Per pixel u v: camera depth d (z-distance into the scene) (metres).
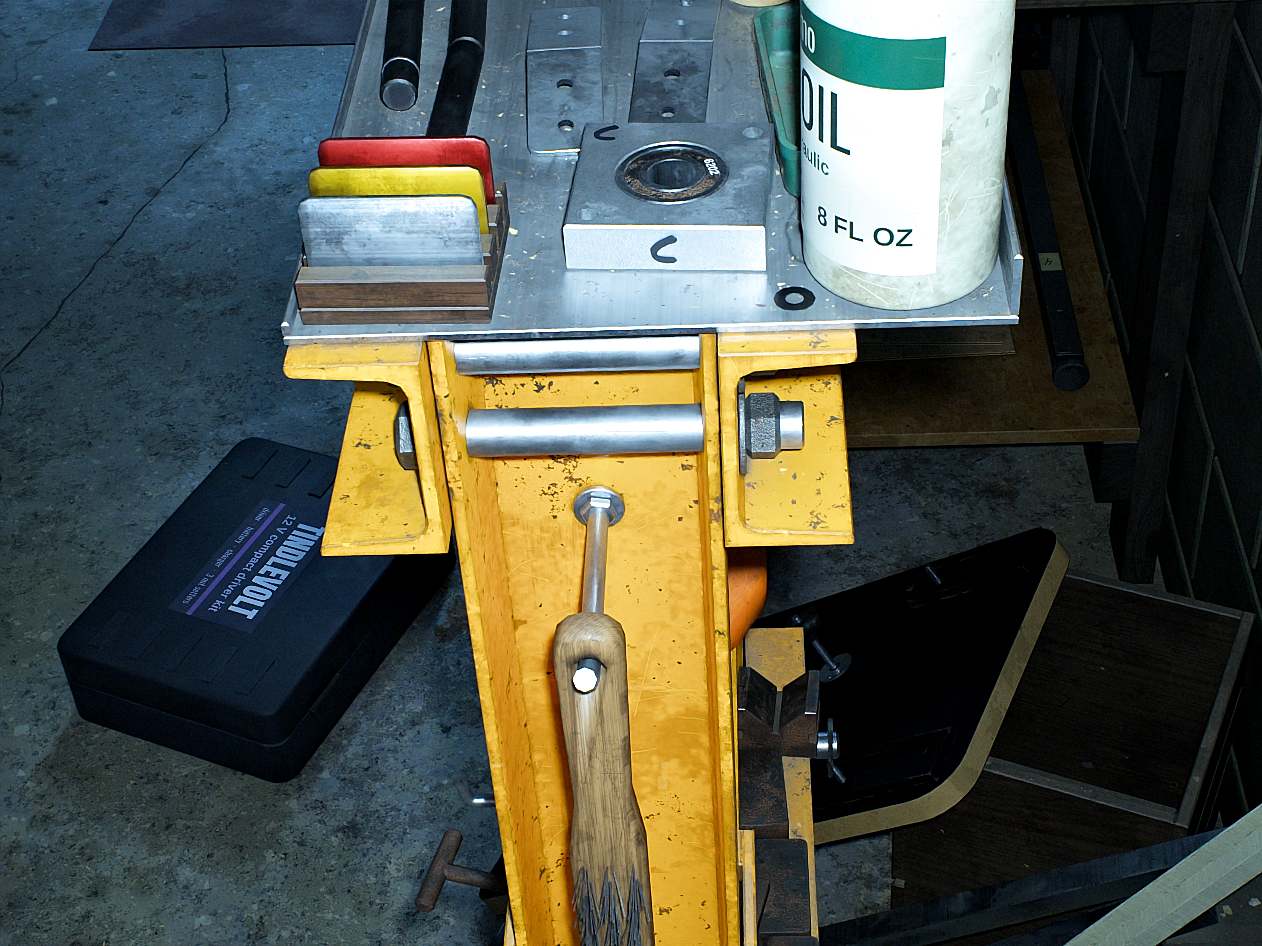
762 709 1.333
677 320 0.610
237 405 2.794
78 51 3.575
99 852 2.214
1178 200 2.098
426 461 0.630
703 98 0.696
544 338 0.636
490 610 0.708
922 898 1.994
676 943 0.867
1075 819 1.837
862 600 2.091
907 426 2.311
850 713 1.920
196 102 3.420
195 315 2.958
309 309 0.614
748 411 0.653
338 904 2.144
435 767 2.281
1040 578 1.894
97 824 2.244
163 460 2.713
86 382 2.851
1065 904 1.765
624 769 0.683
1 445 2.755
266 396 2.806
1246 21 1.975
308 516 2.437
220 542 2.411
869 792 1.775
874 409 2.337
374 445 0.689
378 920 2.126
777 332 0.608
